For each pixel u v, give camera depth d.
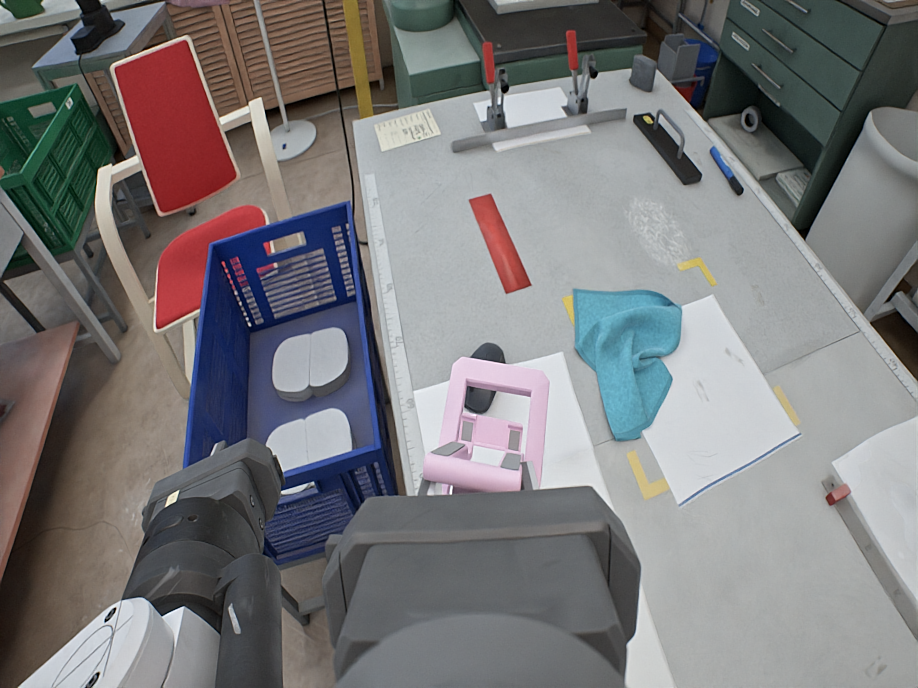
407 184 0.967
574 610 0.121
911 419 0.632
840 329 0.732
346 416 1.192
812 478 0.595
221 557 0.264
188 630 0.211
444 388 0.702
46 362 1.557
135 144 1.367
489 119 1.057
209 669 0.212
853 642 0.483
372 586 0.136
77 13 2.107
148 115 1.340
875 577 0.518
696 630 0.507
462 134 1.060
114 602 1.336
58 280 1.541
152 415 1.711
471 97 1.151
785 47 1.773
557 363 0.718
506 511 0.163
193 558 0.249
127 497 1.529
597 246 0.851
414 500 0.174
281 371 1.229
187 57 1.344
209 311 1.049
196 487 0.339
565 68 1.250
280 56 2.593
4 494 1.279
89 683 0.163
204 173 1.503
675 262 0.826
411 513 0.166
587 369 0.711
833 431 0.631
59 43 1.896
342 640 0.119
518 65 1.210
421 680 0.082
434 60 1.295
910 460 0.597
